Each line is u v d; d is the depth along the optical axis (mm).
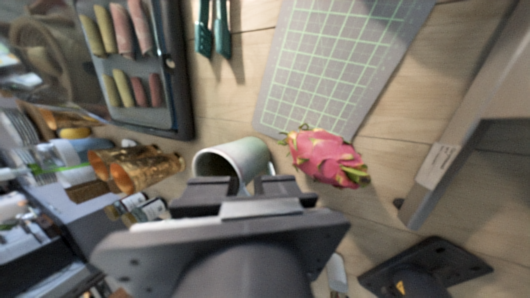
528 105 92
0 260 965
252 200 61
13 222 1439
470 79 137
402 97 161
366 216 220
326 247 63
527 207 149
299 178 245
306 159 148
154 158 299
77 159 395
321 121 199
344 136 193
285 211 57
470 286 194
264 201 61
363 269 252
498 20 121
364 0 146
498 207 158
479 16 124
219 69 239
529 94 92
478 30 127
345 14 155
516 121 135
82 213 1214
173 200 57
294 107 207
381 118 174
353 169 122
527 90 93
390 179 191
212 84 254
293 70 192
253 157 185
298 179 246
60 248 1170
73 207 1272
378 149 186
